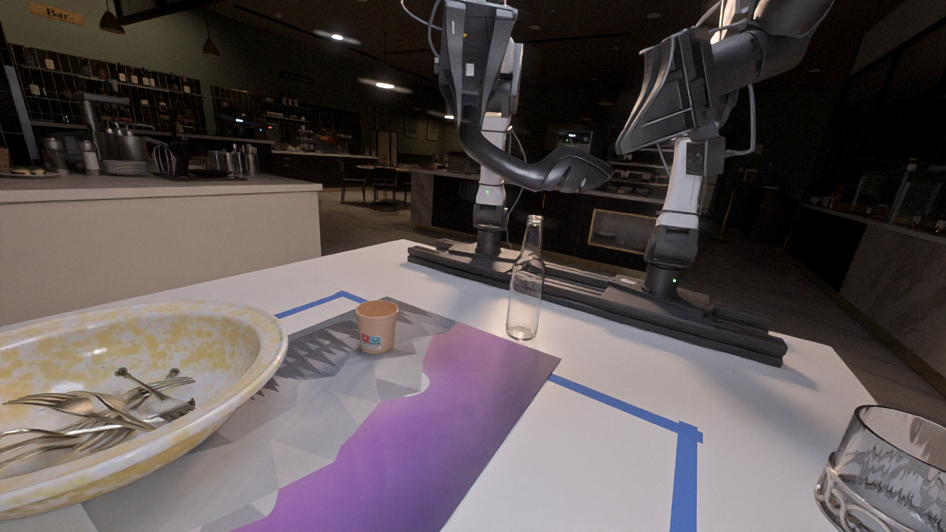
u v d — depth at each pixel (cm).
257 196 191.4
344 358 48.8
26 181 138.8
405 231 511.8
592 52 659.2
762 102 809.6
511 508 30.3
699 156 40.9
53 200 130.0
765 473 36.4
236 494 29.0
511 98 68.2
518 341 58.3
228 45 661.3
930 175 288.4
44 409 35.4
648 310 64.4
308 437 35.3
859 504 29.7
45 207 128.7
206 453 32.5
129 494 28.2
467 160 514.2
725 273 444.6
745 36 36.7
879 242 319.8
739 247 626.7
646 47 606.3
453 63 38.4
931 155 469.7
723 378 53.0
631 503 31.8
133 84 541.5
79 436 31.0
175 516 27.0
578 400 45.0
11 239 123.7
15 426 33.2
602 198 386.2
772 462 37.9
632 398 46.4
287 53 753.9
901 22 381.2
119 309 42.5
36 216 127.4
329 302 66.2
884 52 403.3
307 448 34.0
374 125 992.4
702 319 62.5
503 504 30.6
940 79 288.0
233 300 63.4
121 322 41.4
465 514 29.4
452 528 28.2
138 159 209.3
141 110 578.9
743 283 408.4
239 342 43.9
